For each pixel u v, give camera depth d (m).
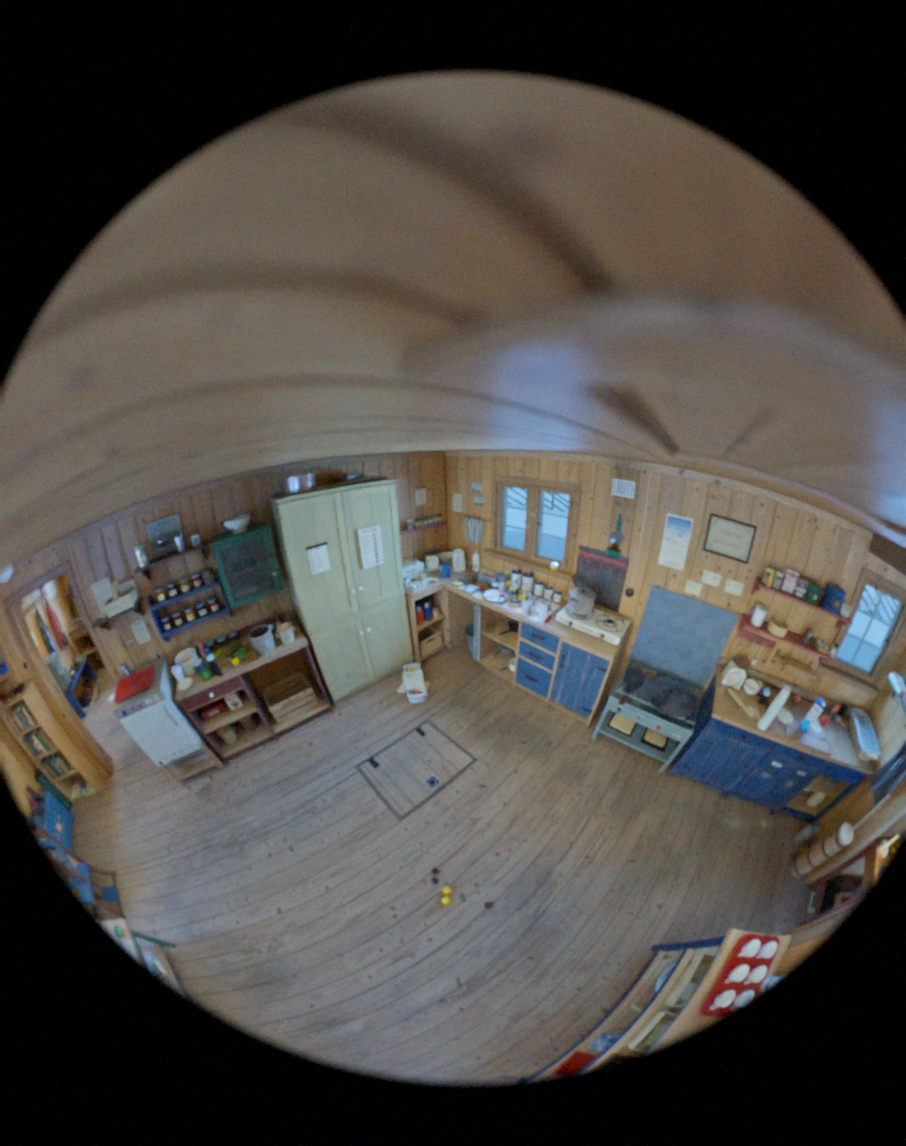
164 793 1.034
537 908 0.910
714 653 1.713
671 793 1.481
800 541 1.067
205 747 1.397
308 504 1.825
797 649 1.174
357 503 2.123
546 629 2.229
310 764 1.832
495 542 3.065
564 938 0.681
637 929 0.601
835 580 0.874
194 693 1.352
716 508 1.502
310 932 0.600
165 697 1.147
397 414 0.288
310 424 0.272
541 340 0.065
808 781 0.685
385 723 2.337
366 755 2.003
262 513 1.948
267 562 1.835
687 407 0.141
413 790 1.750
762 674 1.406
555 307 0.057
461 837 1.417
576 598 2.156
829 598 0.862
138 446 0.104
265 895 0.729
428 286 0.051
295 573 1.891
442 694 2.705
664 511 1.796
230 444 0.265
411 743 2.157
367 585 2.411
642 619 2.131
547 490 2.455
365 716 2.392
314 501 1.852
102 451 0.067
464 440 0.927
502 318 0.070
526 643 2.470
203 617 1.645
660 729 1.627
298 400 0.156
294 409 0.180
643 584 2.084
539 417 0.317
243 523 1.657
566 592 2.645
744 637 1.467
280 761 1.788
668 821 1.274
